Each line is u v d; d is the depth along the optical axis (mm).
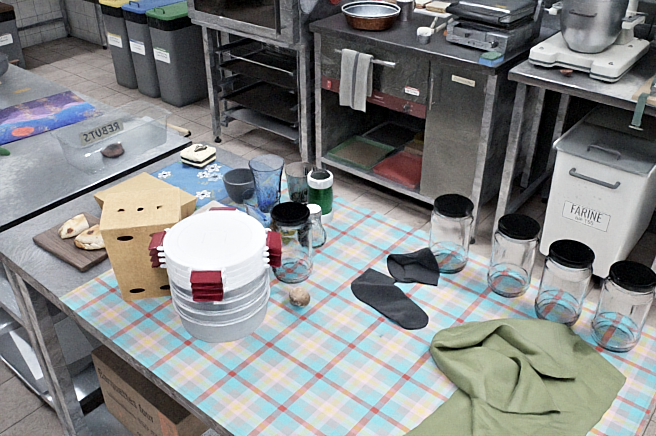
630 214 2452
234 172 1648
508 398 1072
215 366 1149
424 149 2964
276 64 3726
